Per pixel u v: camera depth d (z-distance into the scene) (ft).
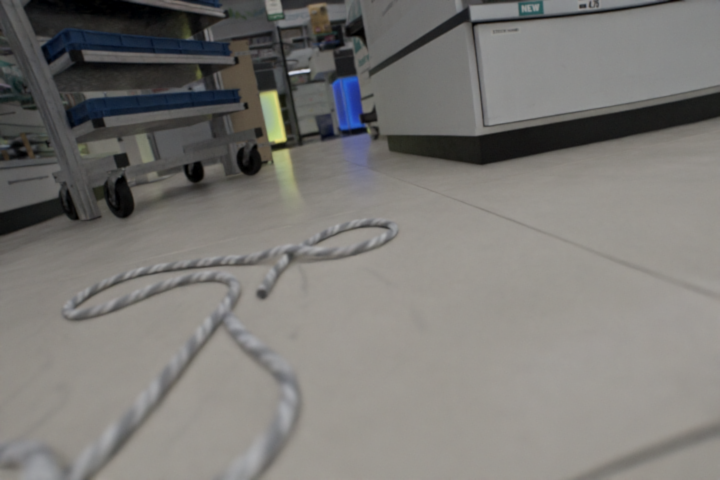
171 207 3.516
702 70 2.723
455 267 1.080
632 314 0.696
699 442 0.437
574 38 2.414
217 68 4.571
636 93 2.641
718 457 0.420
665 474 0.408
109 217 3.776
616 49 2.509
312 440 0.556
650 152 2.129
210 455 0.554
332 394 0.654
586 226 1.185
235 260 1.438
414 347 0.748
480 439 0.501
